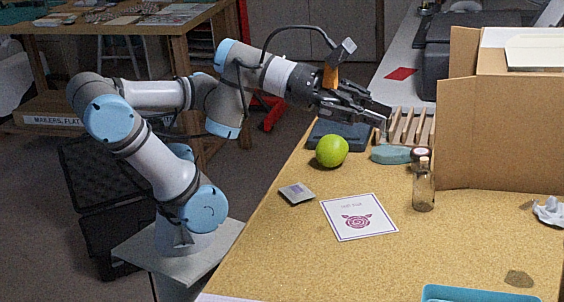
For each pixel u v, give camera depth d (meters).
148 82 1.084
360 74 4.030
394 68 1.804
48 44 4.316
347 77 3.999
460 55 1.359
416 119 1.439
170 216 1.206
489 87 1.057
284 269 0.982
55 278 2.290
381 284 0.929
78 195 2.391
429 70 1.508
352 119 0.962
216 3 2.622
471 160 1.130
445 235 1.029
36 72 3.341
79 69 4.507
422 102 1.554
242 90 1.014
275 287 0.944
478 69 1.073
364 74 4.023
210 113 1.053
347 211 1.119
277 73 1.004
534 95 1.040
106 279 2.228
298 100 1.001
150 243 1.276
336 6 4.115
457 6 2.199
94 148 2.371
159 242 1.230
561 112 1.039
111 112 0.929
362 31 4.137
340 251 1.013
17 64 3.611
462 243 1.005
